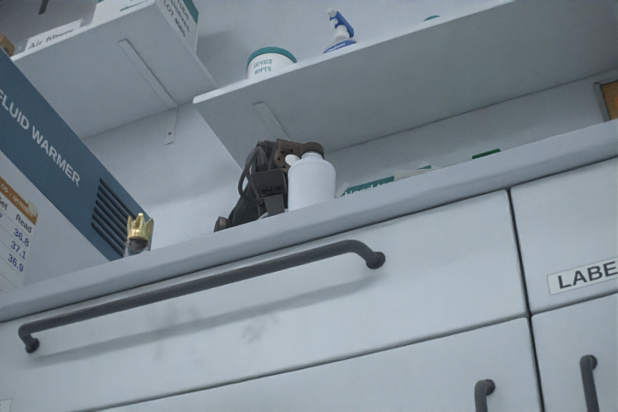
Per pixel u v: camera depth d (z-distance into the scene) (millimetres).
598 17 1684
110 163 2259
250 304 973
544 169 912
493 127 1828
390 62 1776
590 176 892
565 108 1781
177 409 929
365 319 903
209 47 2377
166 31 2099
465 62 1775
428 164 1836
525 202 907
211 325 977
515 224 948
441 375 831
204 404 919
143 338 1005
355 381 865
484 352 827
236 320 967
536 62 1772
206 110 1871
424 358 849
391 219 970
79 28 2109
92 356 1020
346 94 1840
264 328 946
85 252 1692
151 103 2271
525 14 1683
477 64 1778
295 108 1868
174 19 2212
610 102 1724
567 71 1789
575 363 783
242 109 1869
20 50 2290
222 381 929
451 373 828
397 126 1908
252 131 1917
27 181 1578
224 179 2055
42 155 1639
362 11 2211
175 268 1034
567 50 1748
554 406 767
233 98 1846
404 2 2169
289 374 900
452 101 1854
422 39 1732
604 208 864
